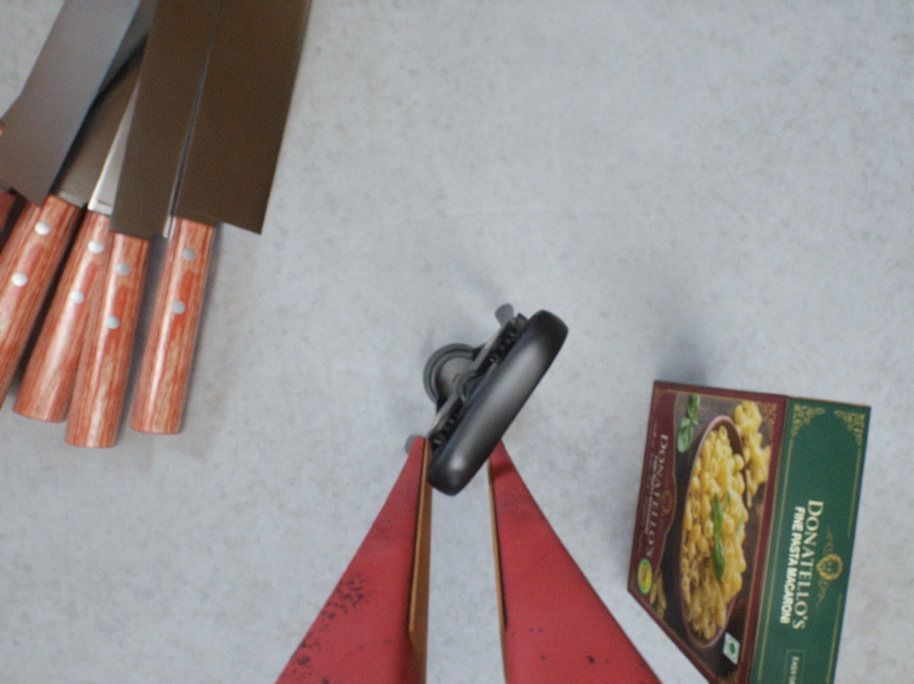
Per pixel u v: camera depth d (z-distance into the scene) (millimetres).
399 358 342
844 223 361
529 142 347
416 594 136
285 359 337
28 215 294
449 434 181
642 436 352
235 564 336
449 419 229
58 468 329
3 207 300
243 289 336
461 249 344
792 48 358
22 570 327
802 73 359
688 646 270
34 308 299
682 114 353
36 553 328
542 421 348
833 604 225
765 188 357
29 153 296
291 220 337
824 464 224
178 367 315
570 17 348
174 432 320
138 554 332
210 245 316
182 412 323
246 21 313
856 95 361
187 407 334
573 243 349
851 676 363
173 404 316
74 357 312
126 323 309
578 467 350
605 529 351
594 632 120
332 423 339
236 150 321
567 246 349
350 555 340
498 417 166
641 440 352
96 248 307
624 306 351
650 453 342
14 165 298
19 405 305
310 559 339
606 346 351
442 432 229
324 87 338
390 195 341
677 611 285
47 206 295
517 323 239
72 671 329
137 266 306
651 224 352
